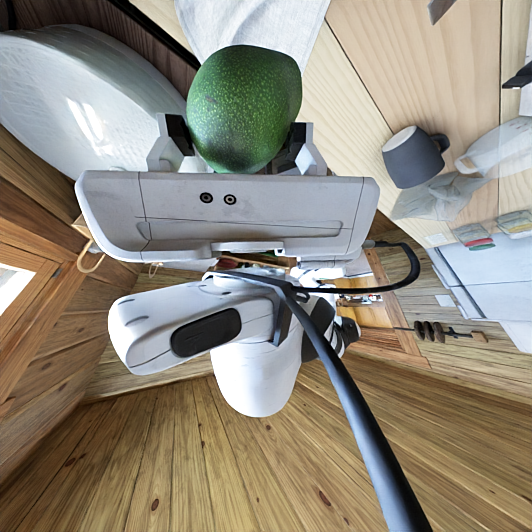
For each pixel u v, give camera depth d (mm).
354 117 271
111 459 593
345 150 329
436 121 276
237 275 97
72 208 473
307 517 434
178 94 292
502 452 634
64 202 441
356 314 4408
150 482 517
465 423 791
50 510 445
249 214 90
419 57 205
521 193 448
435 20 123
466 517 437
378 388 1123
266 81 70
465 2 168
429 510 451
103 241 81
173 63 270
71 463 577
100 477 531
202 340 56
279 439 688
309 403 944
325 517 435
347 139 307
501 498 481
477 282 886
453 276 973
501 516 440
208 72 66
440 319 1350
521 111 251
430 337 1229
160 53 259
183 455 611
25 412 517
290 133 92
